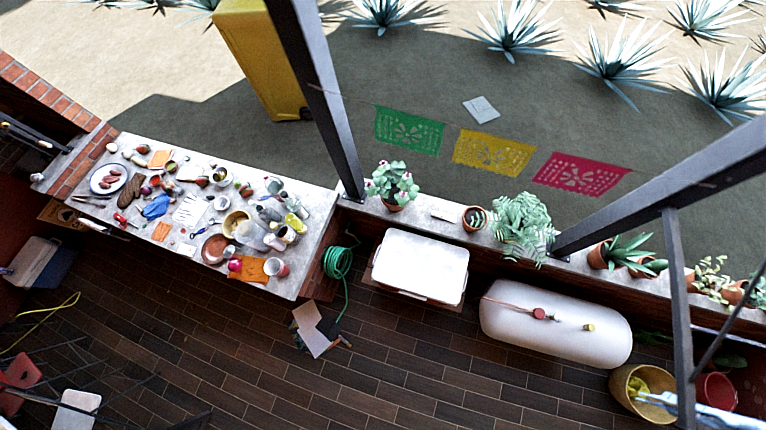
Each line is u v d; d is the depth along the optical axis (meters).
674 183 0.751
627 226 0.995
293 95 2.716
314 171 2.754
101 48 3.921
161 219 1.564
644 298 1.631
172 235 1.518
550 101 3.160
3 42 4.267
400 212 1.610
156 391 1.895
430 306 2.184
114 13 4.421
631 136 2.933
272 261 1.331
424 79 3.322
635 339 2.002
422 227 1.568
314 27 0.693
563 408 1.841
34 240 2.103
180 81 3.442
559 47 3.637
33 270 2.014
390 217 1.597
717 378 1.716
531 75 3.362
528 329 1.559
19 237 2.064
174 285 2.258
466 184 2.668
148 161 1.759
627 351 1.477
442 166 2.760
